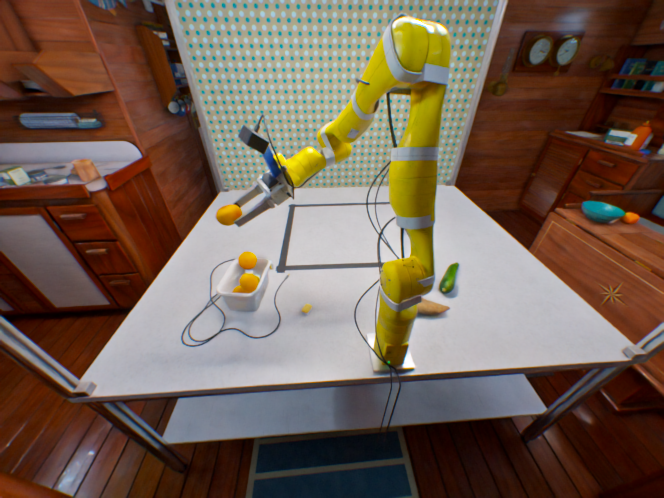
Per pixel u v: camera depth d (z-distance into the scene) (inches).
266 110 56.47
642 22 79.68
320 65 52.34
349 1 46.96
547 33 78.82
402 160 17.94
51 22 47.48
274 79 53.21
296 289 37.45
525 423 48.15
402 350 25.89
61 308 64.38
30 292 60.92
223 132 58.50
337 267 41.49
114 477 41.84
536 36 78.89
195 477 41.83
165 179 70.37
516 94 88.96
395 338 24.66
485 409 42.02
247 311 34.12
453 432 46.97
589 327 32.08
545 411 40.79
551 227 58.07
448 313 33.87
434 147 17.34
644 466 43.02
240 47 49.77
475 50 52.63
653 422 48.31
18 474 42.13
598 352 29.30
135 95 60.08
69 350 60.34
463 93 57.15
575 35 79.71
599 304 48.76
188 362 28.29
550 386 53.69
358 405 42.50
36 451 44.63
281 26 48.36
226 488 40.76
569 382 54.41
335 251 45.04
